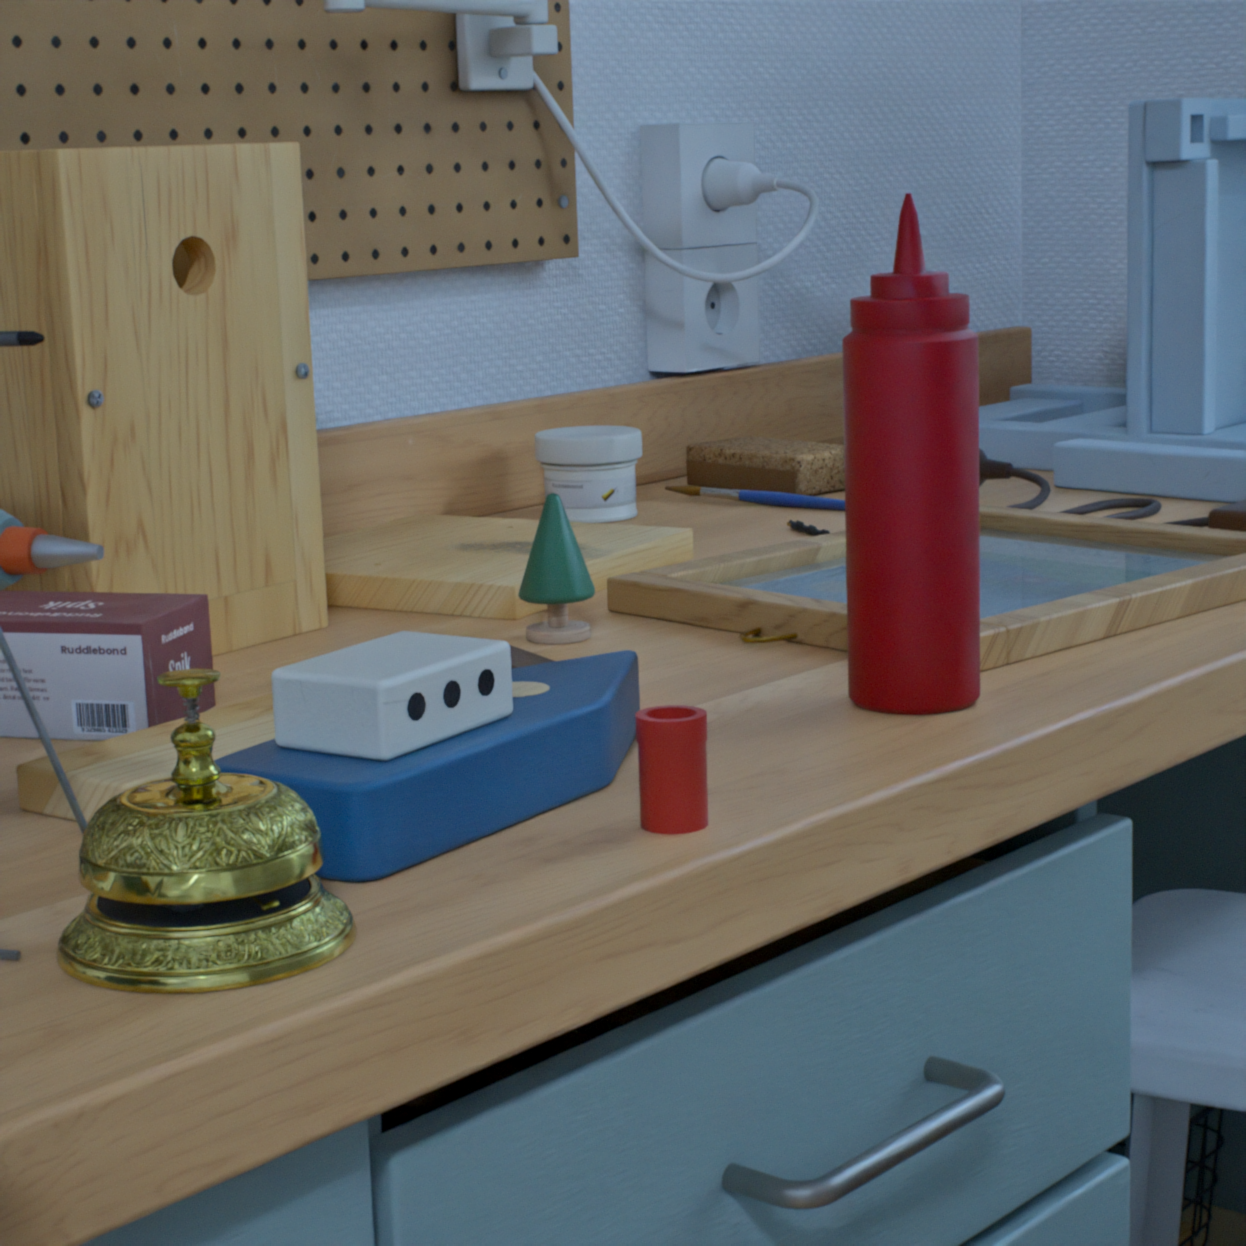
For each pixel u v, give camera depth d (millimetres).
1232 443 1587
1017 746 947
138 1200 634
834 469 1611
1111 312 2044
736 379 1752
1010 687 1035
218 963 694
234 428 1156
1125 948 1073
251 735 921
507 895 772
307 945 709
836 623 1119
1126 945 1073
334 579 1272
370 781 786
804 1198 844
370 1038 693
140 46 1337
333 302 1498
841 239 1891
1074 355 2074
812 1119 902
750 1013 865
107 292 1085
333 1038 682
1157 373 1622
